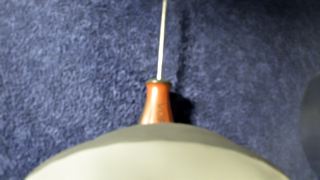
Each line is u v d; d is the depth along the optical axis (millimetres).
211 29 218
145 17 202
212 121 199
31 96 166
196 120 195
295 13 256
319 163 209
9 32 168
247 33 229
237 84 215
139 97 185
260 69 225
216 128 199
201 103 200
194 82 203
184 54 205
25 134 158
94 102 175
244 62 221
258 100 219
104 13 191
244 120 210
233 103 211
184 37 208
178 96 195
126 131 87
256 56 227
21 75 167
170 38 205
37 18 174
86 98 174
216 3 225
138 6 202
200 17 217
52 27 175
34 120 163
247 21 232
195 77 204
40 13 175
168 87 174
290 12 253
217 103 205
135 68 189
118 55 186
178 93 195
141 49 195
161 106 167
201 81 205
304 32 254
